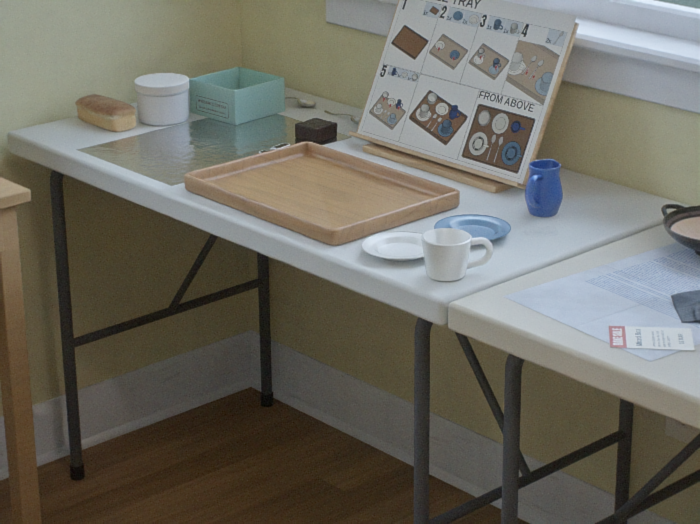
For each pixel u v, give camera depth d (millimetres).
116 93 3568
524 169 2973
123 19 3532
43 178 3500
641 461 3171
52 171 3369
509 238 2782
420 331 2654
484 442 3470
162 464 3655
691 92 2860
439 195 2950
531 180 2824
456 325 2528
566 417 3290
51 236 3551
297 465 3645
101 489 3555
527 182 2874
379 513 3450
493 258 2698
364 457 3676
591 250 2730
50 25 3418
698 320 2449
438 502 3490
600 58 2989
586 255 2706
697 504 3094
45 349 3614
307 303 3810
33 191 3492
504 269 2653
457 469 3545
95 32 3494
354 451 3703
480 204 2939
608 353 2354
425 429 2714
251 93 3407
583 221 2854
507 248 2739
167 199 3012
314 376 3833
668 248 2730
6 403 3140
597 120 3049
